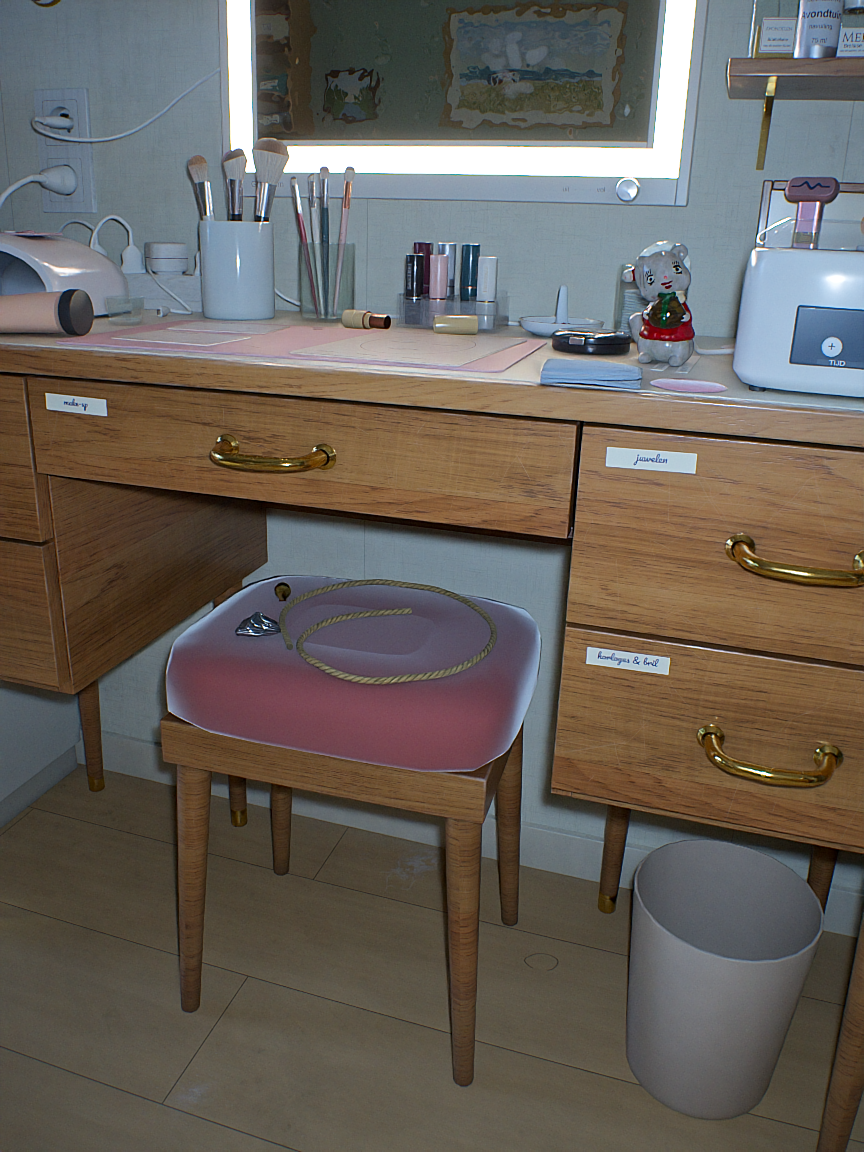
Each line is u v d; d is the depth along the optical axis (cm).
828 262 60.4
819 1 79.4
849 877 118.8
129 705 147.8
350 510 73.1
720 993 86.8
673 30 91.5
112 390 76.4
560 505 67.7
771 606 65.2
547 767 127.5
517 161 100.2
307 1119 93.2
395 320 107.2
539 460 67.1
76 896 123.5
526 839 131.0
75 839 135.0
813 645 65.1
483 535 119.5
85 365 76.0
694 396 62.9
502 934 119.5
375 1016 106.2
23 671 89.9
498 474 68.4
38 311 82.4
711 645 68.1
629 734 71.8
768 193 95.5
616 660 70.1
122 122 116.7
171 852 133.1
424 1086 97.4
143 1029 103.1
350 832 139.0
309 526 127.0
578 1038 103.9
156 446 76.8
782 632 65.5
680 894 104.0
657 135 95.1
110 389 76.4
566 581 117.9
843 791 67.9
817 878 112.3
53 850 132.4
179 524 105.9
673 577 66.7
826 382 62.6
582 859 129.1
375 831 138.9
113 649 96.7
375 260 112.3
